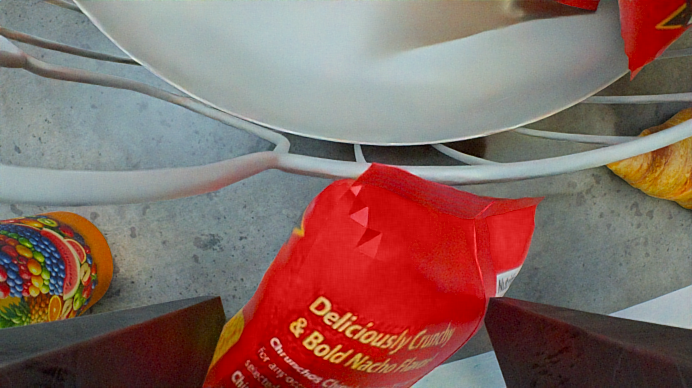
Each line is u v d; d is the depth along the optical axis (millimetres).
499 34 209
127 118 220
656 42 131
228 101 189
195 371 101
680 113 205
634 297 233
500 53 210
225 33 210
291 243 89
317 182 225
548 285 232
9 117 221
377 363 94
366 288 76
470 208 115
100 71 217
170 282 233
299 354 93
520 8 207
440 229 100
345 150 222
